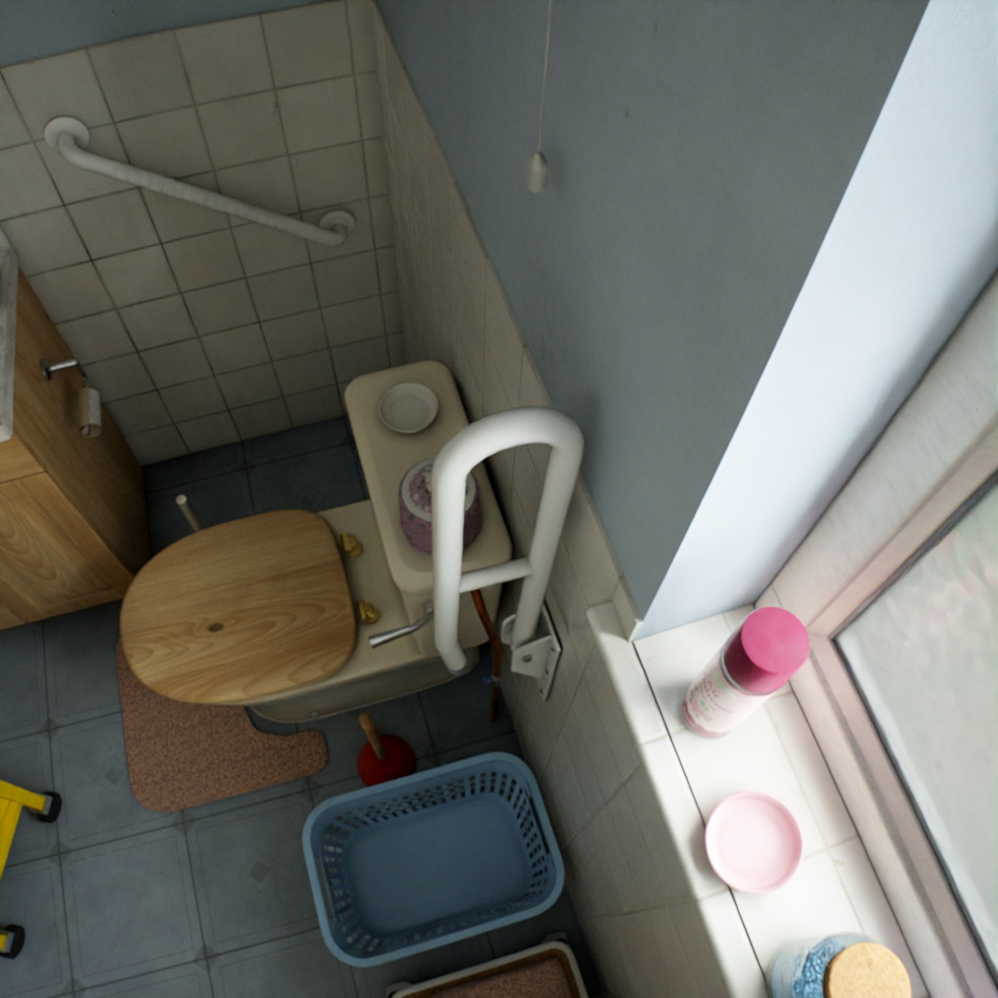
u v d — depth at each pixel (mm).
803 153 357
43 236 1527
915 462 533
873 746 699
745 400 475
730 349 476
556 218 721
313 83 1446
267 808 1795
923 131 316
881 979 553
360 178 1665
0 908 1653
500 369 1080
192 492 2203
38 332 1589
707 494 564
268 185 1608
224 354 1979
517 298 926
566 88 614
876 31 289
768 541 689
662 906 934
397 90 1308
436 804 1769
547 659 1225
